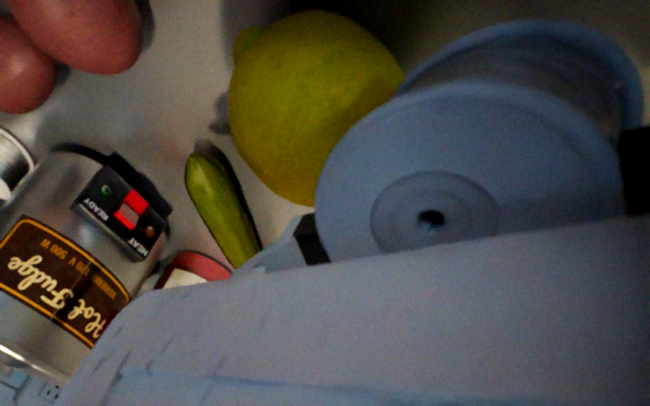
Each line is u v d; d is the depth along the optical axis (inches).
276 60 5.81
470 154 3.11
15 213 12.65
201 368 3.36
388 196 3.83
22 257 11.91
